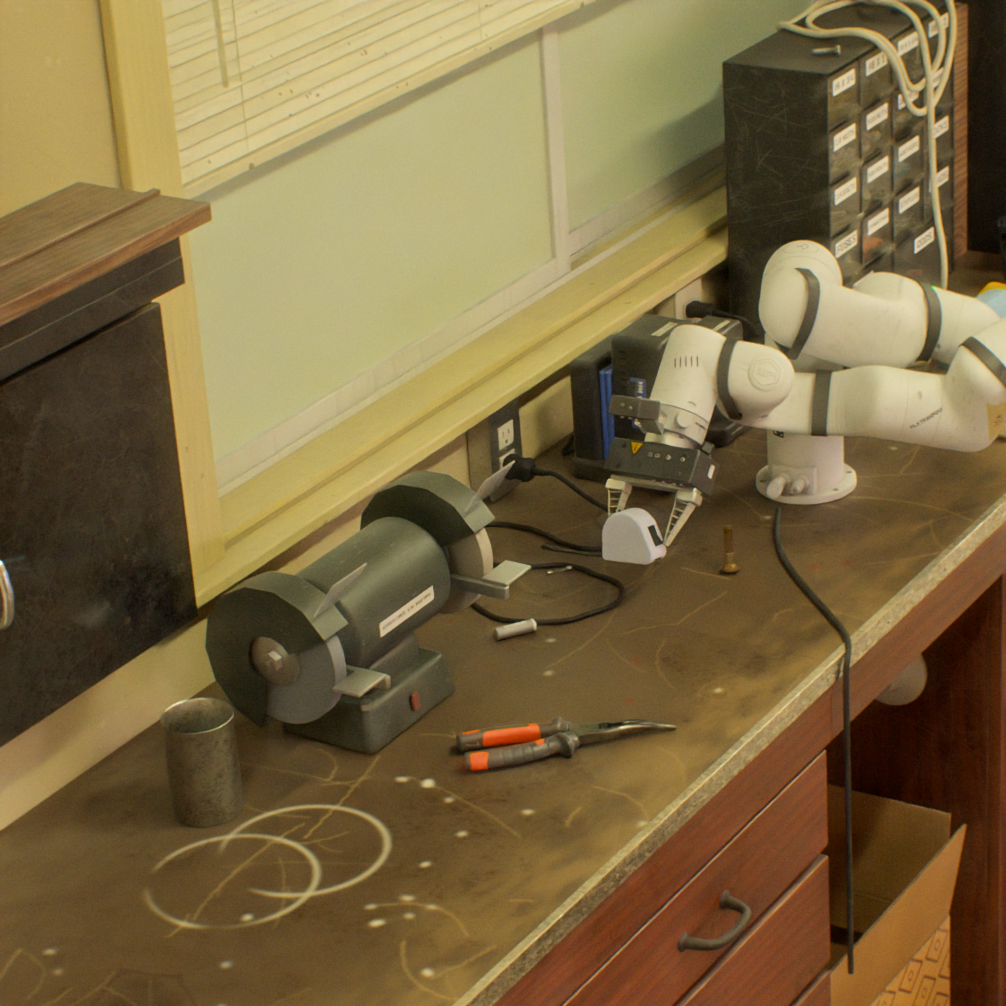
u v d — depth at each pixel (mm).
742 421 3443
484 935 2762
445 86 3594
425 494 3178
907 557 3442
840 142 3905
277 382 3407
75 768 3090
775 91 3885
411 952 2744
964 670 3749
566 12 3677
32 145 2858
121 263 2737
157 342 2881
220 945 2776
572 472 3729
